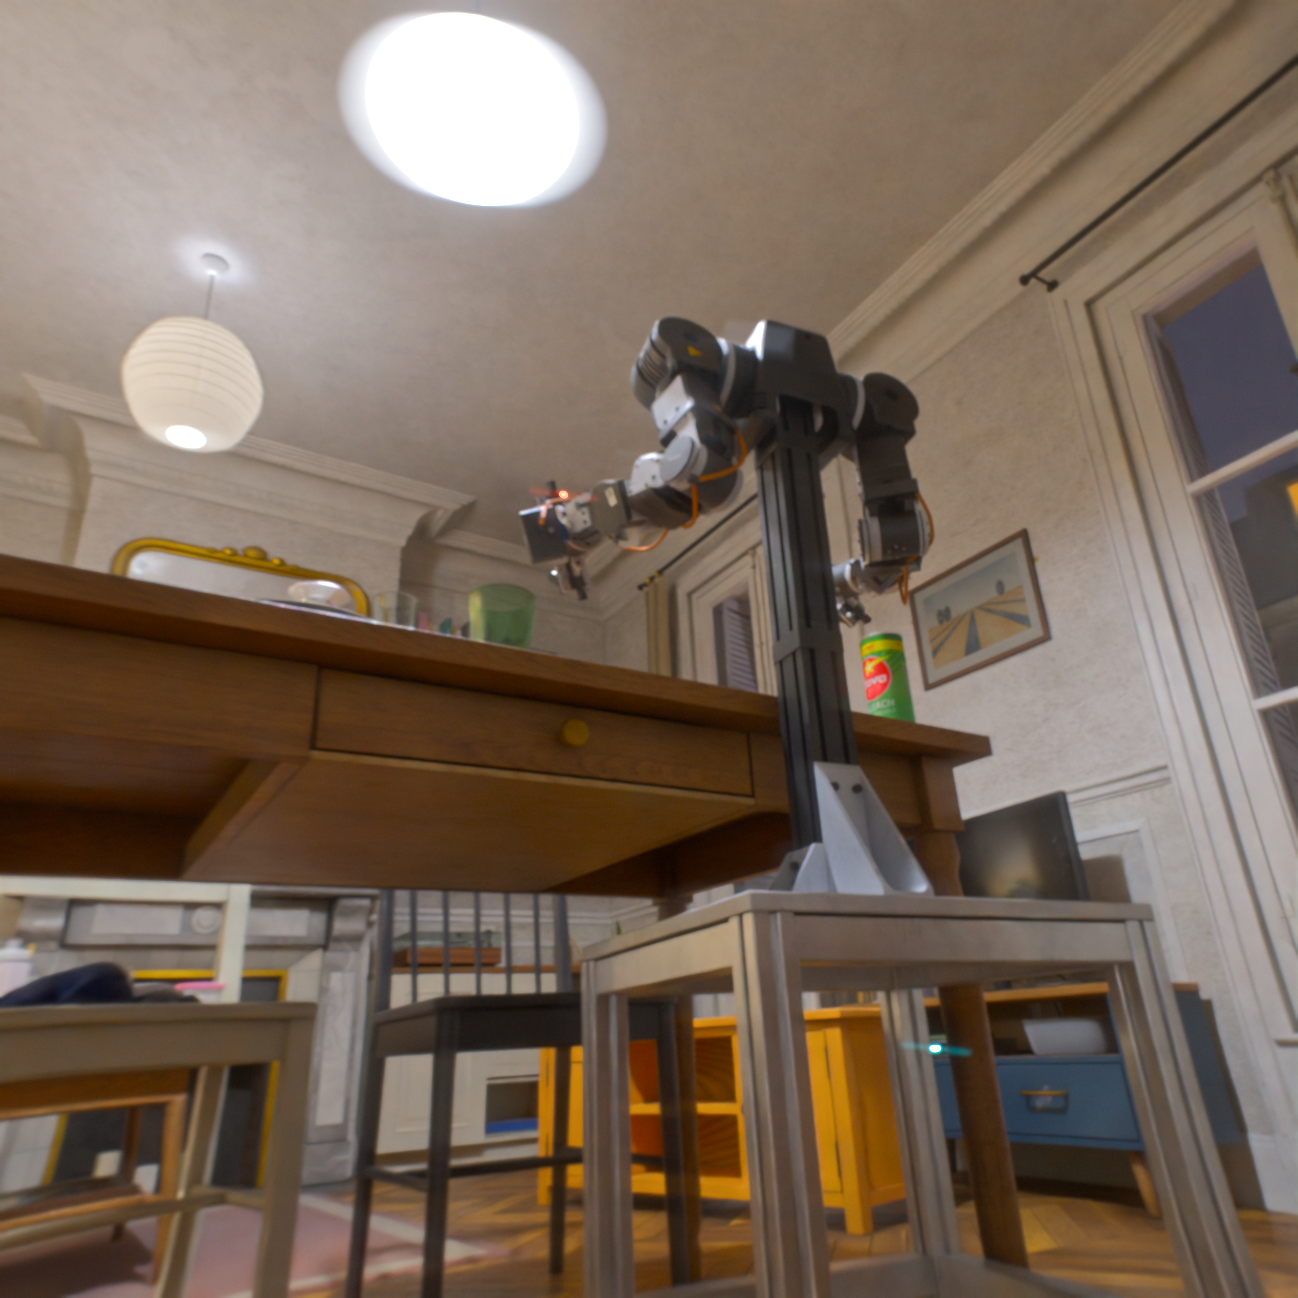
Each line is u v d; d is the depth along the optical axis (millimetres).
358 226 3237
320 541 4550
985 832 2793
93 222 3195
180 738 836
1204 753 2542
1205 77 2846
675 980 890
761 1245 689
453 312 3612
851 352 3854
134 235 3244
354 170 3041
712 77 2807
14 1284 2283
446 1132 1378
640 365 1216
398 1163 3754
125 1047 1251
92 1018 1223
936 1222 1109
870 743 1261
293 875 1404
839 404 1243
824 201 3226
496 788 1021
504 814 1132
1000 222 3317
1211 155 2851
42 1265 2444
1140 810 2668
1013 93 2907
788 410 1244
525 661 984
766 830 1605
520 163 1977
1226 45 2791
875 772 1280
